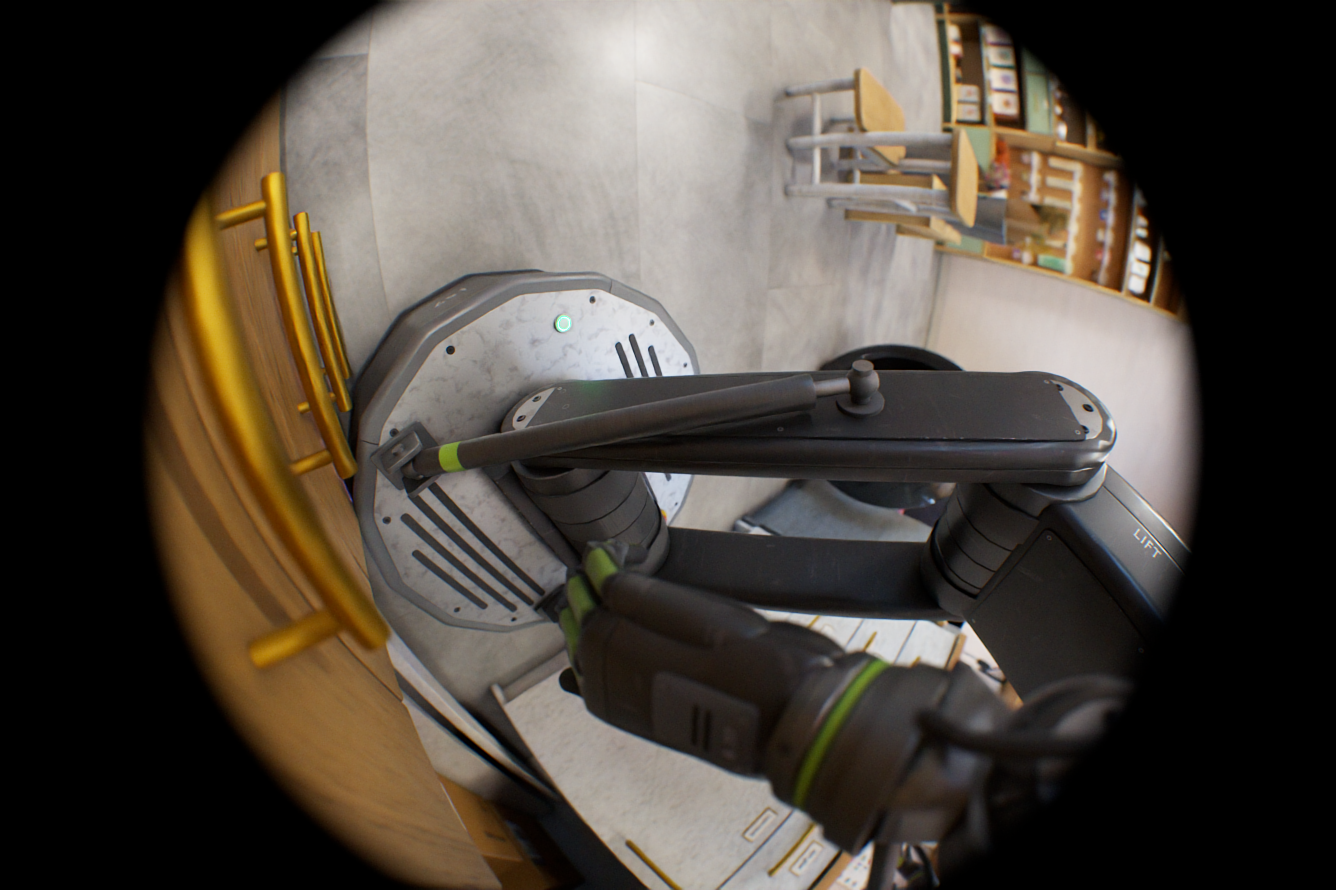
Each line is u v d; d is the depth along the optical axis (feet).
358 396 1.168
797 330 4.060
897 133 2.158
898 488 3.557
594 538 1.294
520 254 1.811
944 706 0.237
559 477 1.083
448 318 1.014
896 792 0.192
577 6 1.298
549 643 3.030
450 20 0.979
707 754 0.354
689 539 1.659
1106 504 0.552
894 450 0.712
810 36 2.486
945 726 0.197
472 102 1.288
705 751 0.356
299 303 0.397
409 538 1.131
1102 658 0.466
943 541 1.038
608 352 1.469
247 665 0.173
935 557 1.099
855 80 2.069
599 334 1.409
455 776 1.835
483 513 1.318
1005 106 4.793
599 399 1.094
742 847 1.598
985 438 0.651
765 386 0.797
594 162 1.859
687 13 1.698
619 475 1.198
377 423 0.956
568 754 2.195
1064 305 6.423
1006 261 6.725
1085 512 0.566
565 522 1.245
